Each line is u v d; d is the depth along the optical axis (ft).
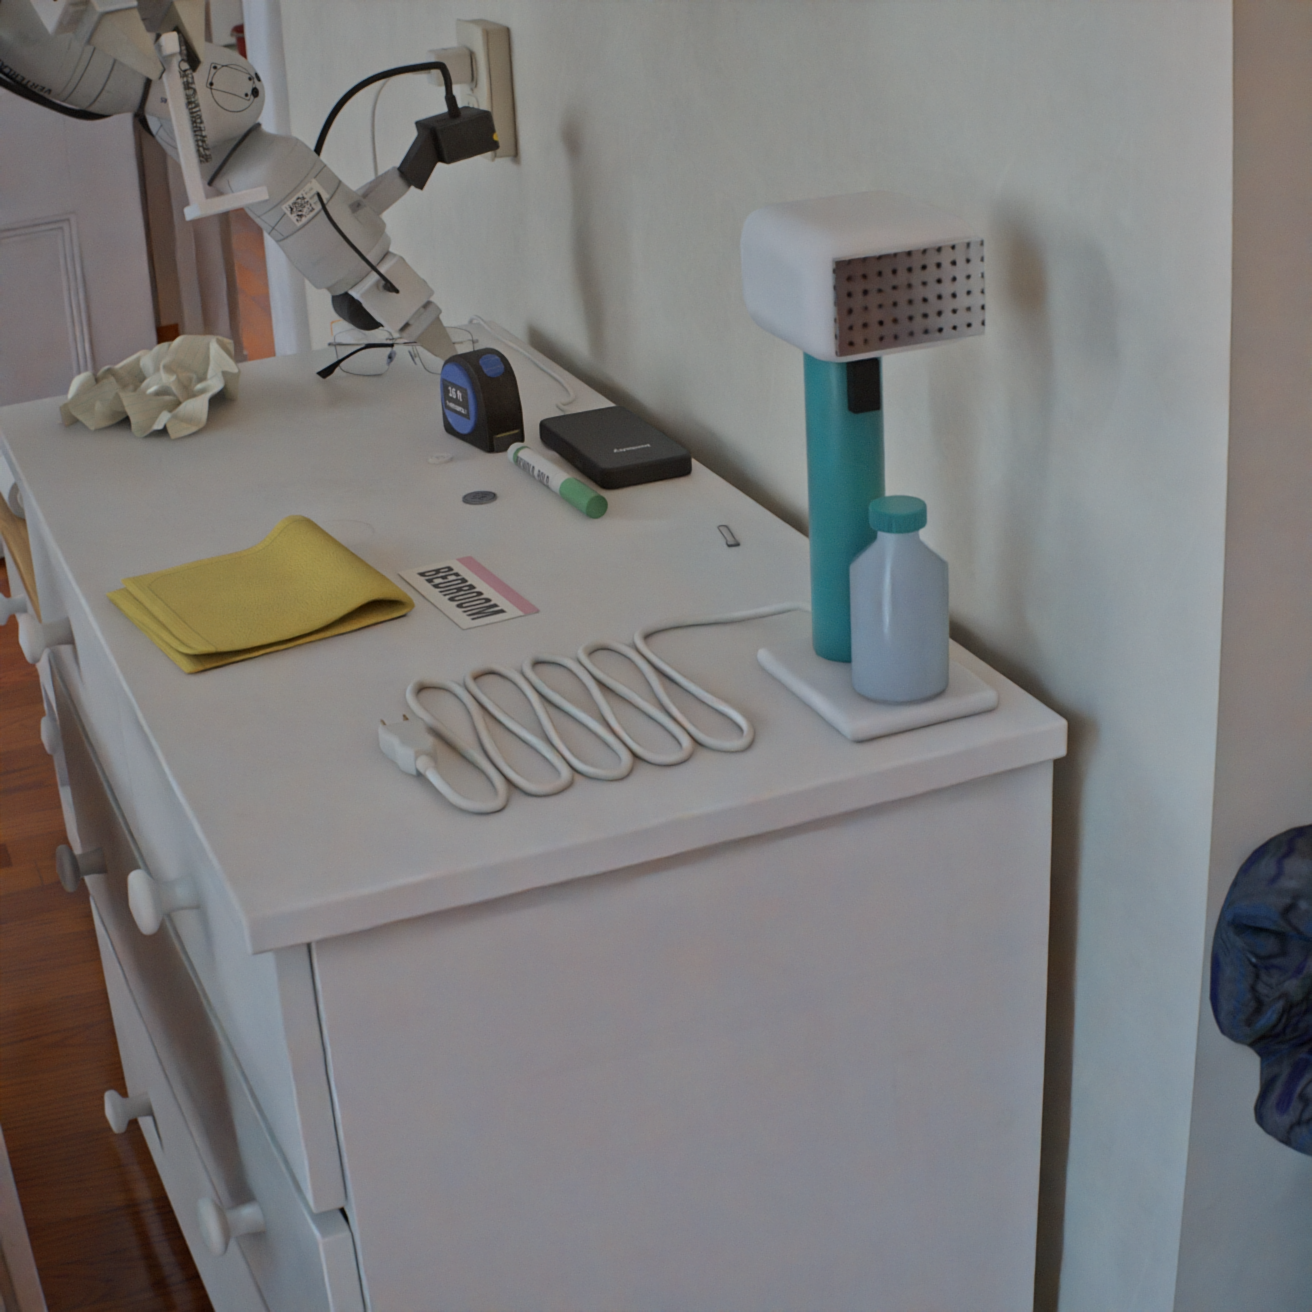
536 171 6.353
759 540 4.909
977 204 4.160
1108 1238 4.449
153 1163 7.368
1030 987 4.280
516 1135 3.937
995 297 4.172
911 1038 4.207
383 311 5.833
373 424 5.796
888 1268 4.394
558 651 4.424
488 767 3.939
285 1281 4.440
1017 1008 4.285
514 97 6.404
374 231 5.849
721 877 3.917
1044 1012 4.316
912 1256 4.408
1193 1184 4.141
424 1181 3.897
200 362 5.984
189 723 4.206
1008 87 3.969
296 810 3.865
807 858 3.974
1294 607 3.751
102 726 5.358
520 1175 3.970
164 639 4.513
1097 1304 4.542
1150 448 3.796
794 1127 4.173
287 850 3.735
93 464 5.642
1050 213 3.933
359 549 4.985
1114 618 4.012
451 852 3.705
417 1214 3.915
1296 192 3.471
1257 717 3.799
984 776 4.003
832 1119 4.201
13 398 12.356
